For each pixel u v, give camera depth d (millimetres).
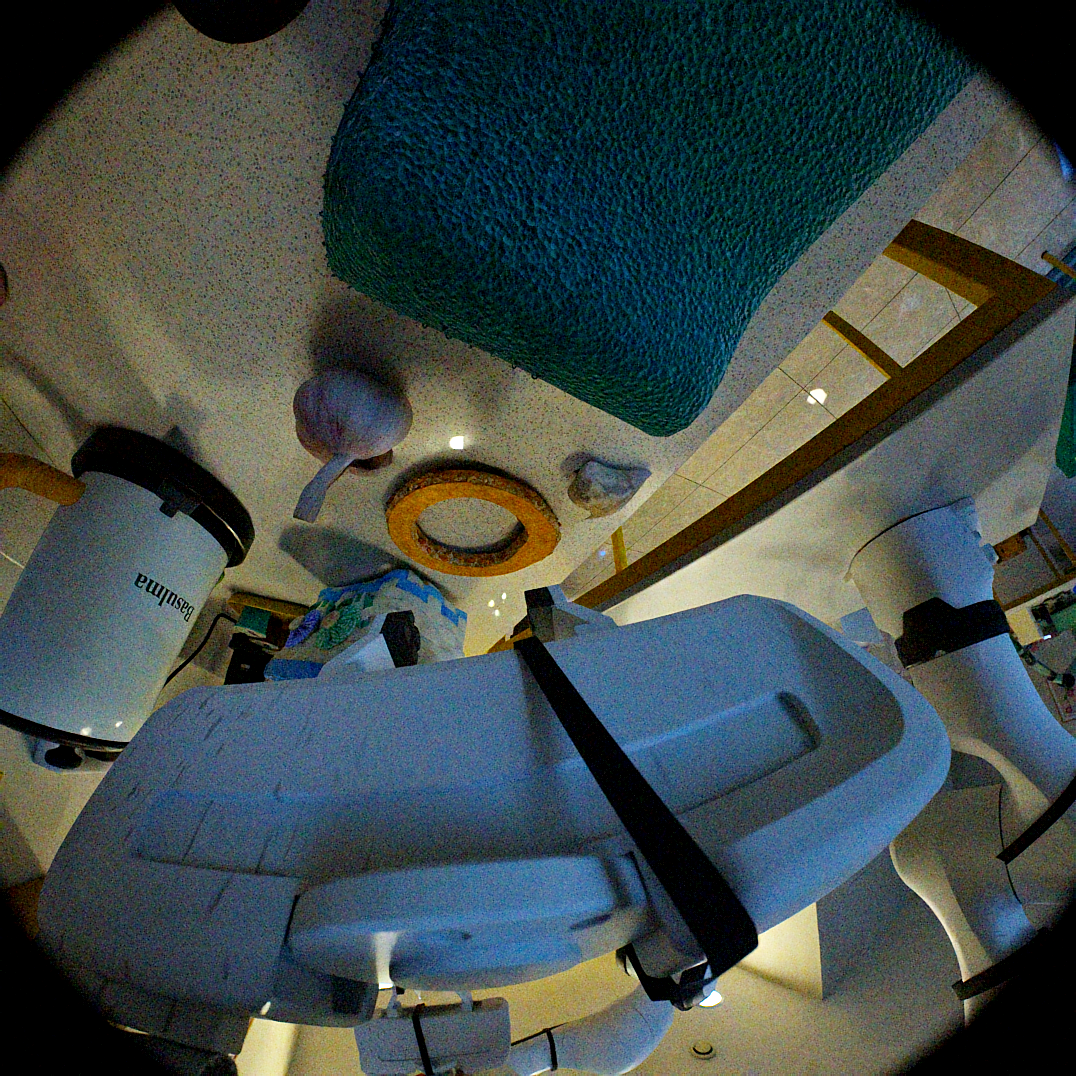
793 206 68
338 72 51
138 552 148
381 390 131
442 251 74
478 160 61
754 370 138
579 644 87
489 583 322
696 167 65
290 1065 601
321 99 57
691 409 108
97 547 128
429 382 150
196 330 112
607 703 68
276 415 158
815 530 285
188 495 152
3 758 111
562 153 63
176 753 54
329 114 61
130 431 152
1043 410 134
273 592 363
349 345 131
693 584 378
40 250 58
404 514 209
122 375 120
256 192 75
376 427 129
